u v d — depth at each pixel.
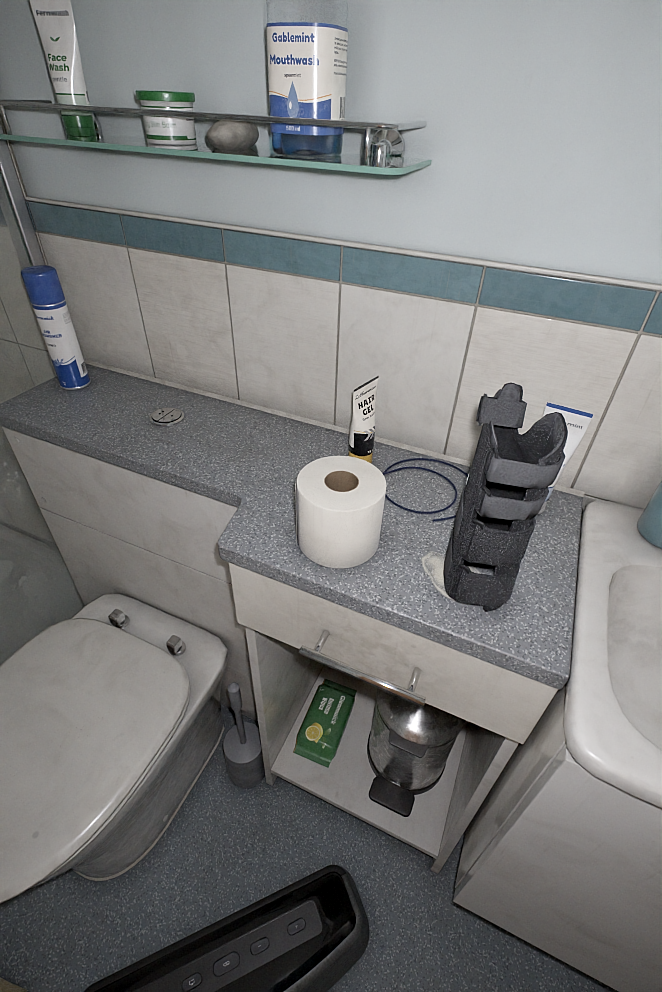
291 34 0.483
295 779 1.108
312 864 1.068
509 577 0.528
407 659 0.616
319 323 0.766
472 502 0.493
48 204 0.852
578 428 0.624
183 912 0.999
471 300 0.653
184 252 0.793
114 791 0.761
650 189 0.519
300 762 1.136
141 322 0.919
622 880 0.555
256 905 0.921
